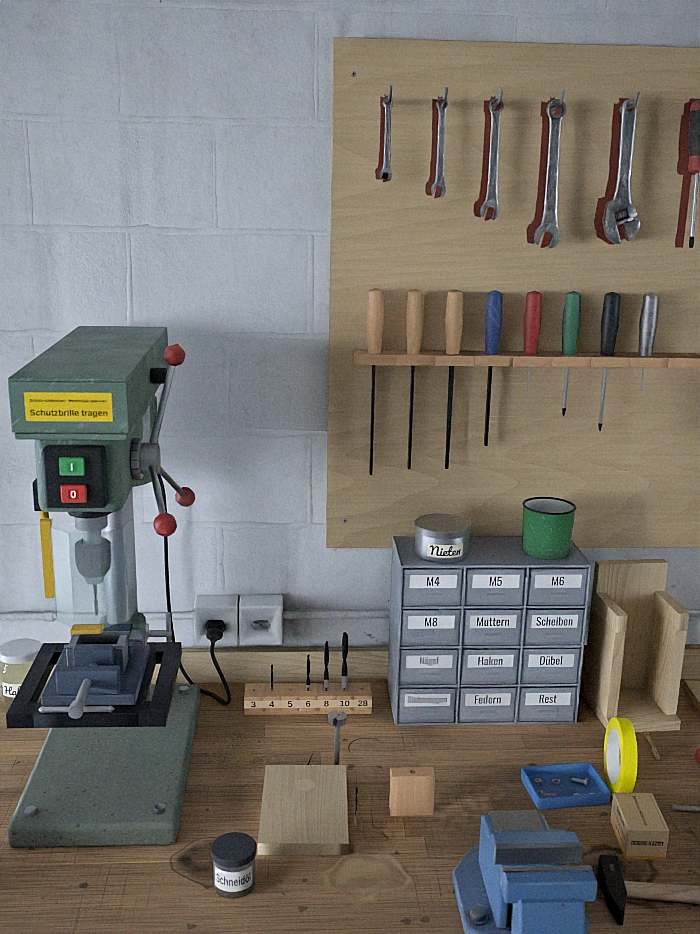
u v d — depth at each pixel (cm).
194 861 128.9
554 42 149.7
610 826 137.7
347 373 159.9
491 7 147.8
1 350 158.4
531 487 167.2
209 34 146.9
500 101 143.9
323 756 152.8
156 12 145.6
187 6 145.7
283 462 166.4
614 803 136.8
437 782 146.9
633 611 167.1
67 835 130.2
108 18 145.5
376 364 154.7
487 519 168.4
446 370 160.7
